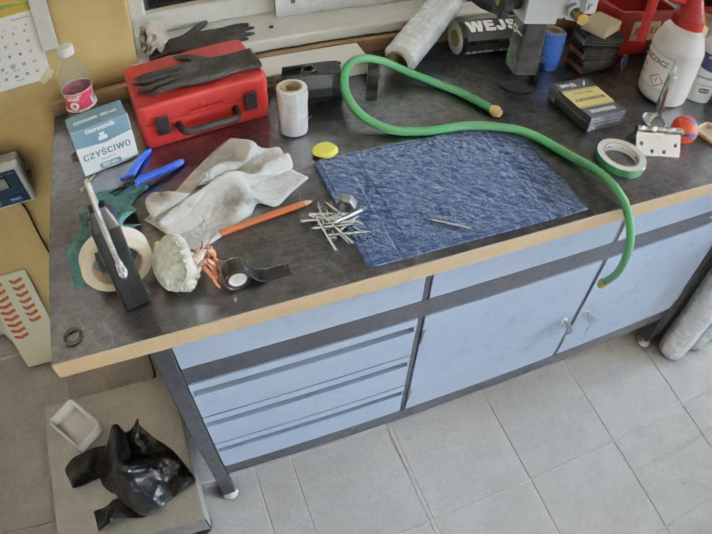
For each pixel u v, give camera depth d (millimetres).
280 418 1218
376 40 1350
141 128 1062
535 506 1472
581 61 1335
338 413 1316
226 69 1086
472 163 1082
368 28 1343
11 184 1215
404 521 1446
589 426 1631
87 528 1257
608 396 1698
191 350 924
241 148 1064
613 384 1727
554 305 1299
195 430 1129
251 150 1049
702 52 1160
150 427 1451
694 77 1216
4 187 1210
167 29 1301
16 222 1378
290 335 994
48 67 1120
